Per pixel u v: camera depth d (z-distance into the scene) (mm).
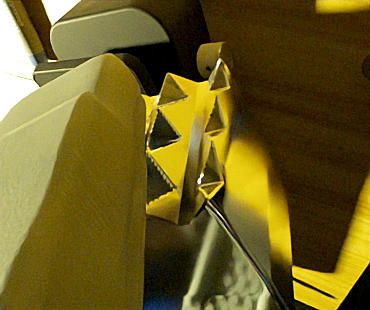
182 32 197
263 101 238
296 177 270
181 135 69
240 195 63
